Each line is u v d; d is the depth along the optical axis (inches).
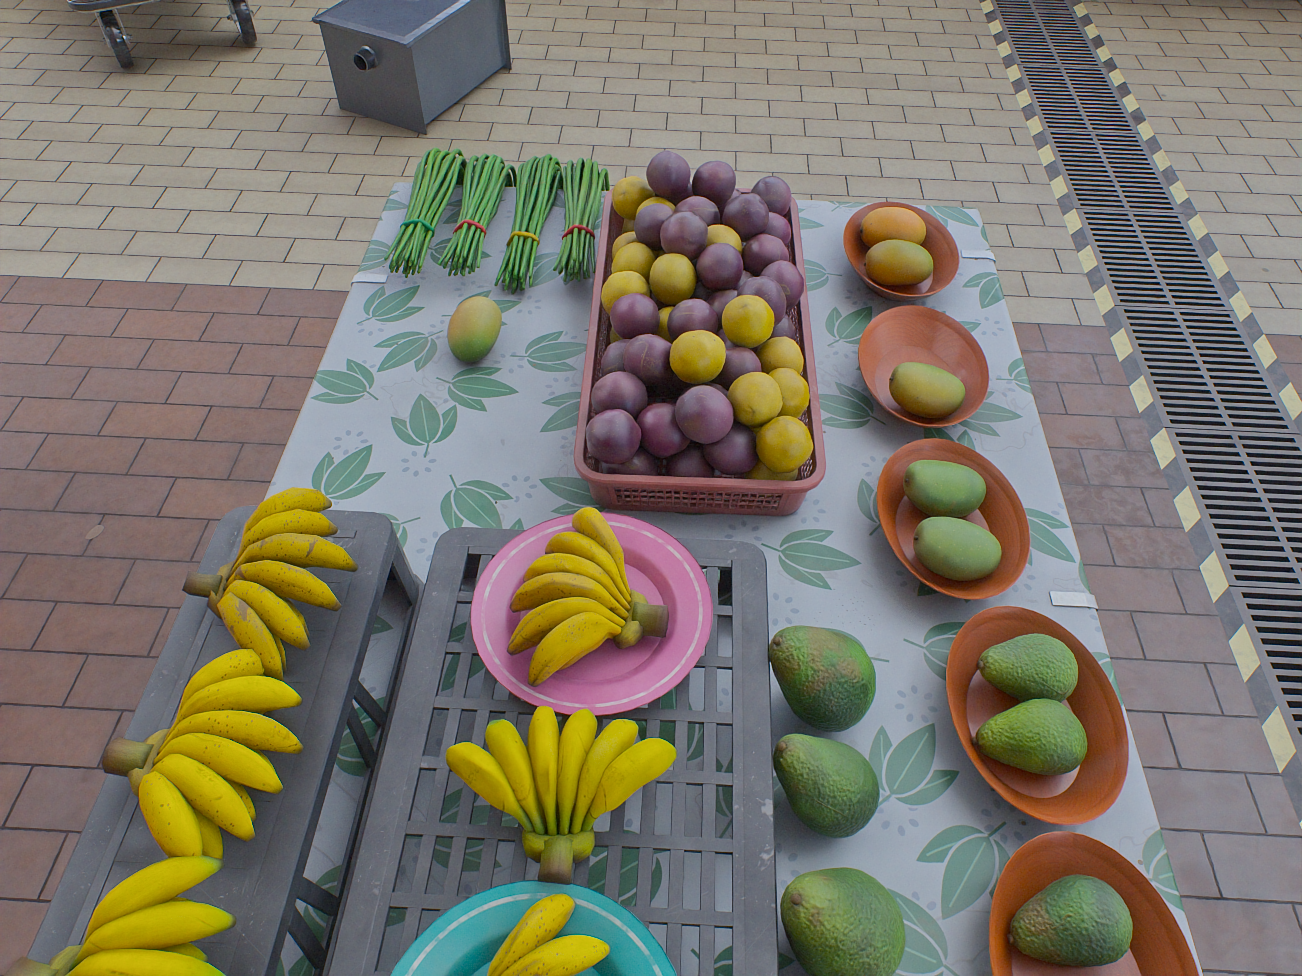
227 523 37.79
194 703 29.51
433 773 36.41
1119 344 106.65
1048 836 33.61
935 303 55.25
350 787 36.00
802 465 46.02
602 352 50.40
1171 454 95.92
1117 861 33.24
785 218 57.17
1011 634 39.88
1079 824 35.57
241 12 143.03
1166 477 93.91
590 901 29.13
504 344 52.31
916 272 54.39
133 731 32.04
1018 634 39.86
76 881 28.88
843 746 34.27
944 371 48.28
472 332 49.85
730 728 37.83
